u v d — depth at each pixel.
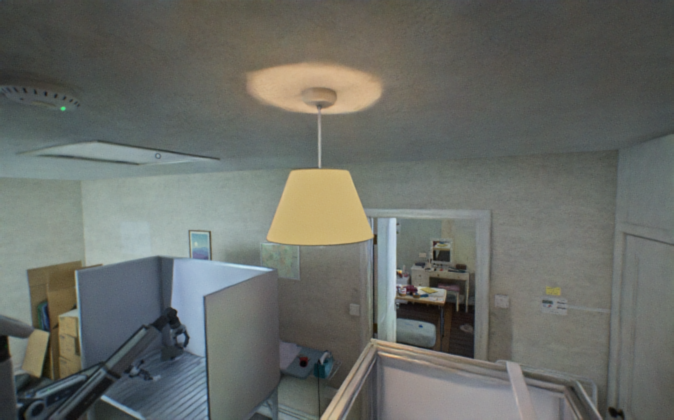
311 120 0.945
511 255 1.838
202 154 1.665
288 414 2.637
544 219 1.754
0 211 3.214
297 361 2.196
